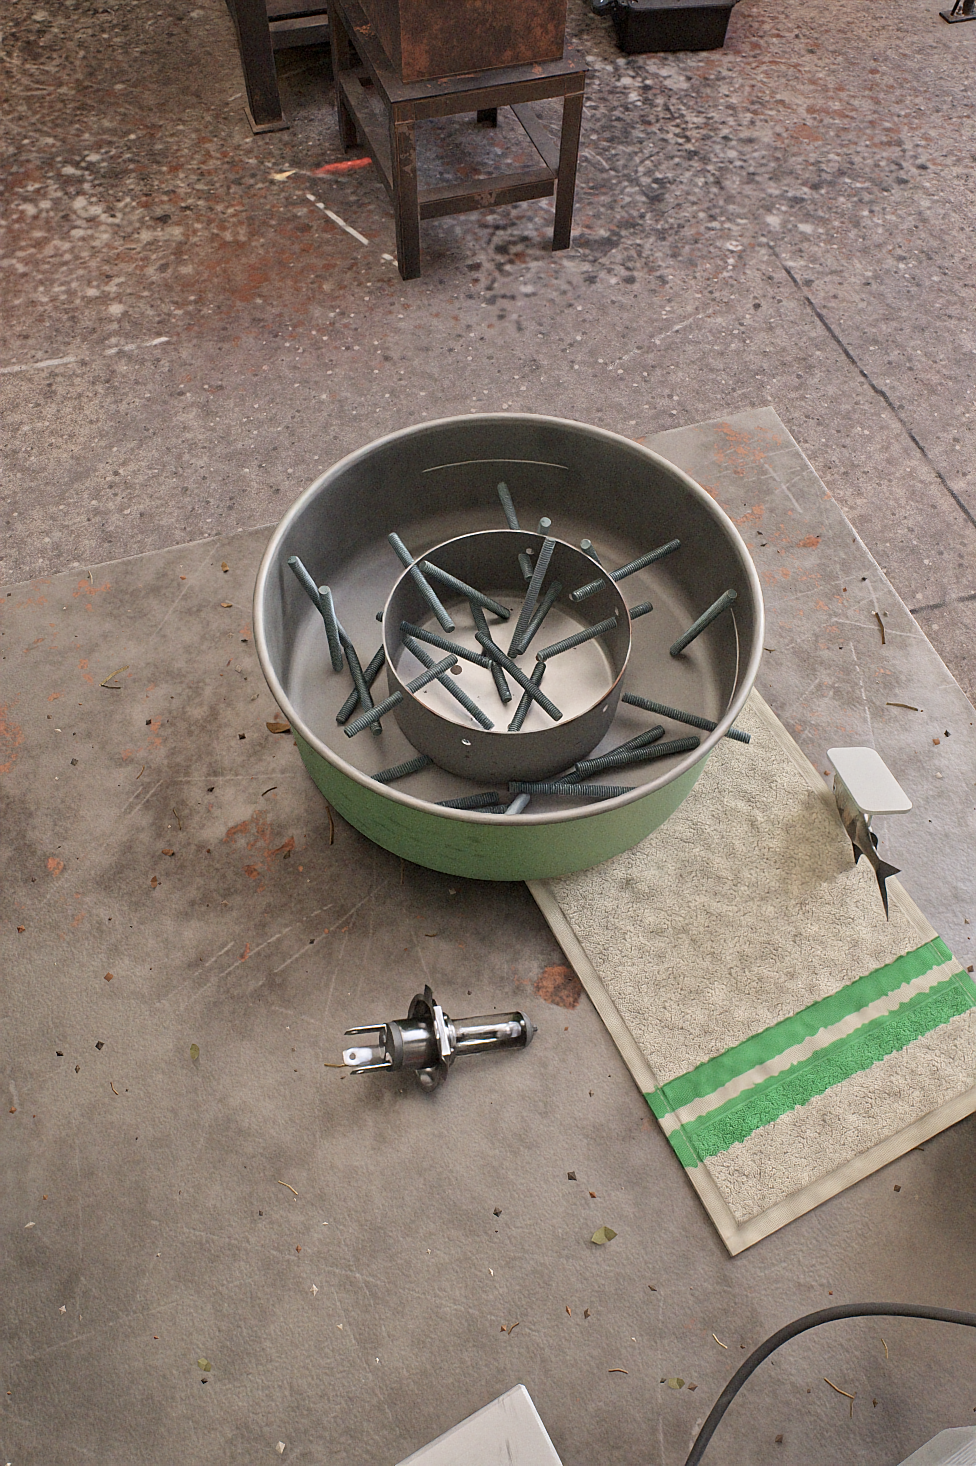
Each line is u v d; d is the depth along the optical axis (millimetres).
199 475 1838
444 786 562
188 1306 440
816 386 1985
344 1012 504
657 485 582
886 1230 460
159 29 2602
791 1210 460
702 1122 478
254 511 1797
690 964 516
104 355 1991
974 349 2048
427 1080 476
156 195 2252
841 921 529
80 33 2585
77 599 628
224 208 2233
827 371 2008
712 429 713
